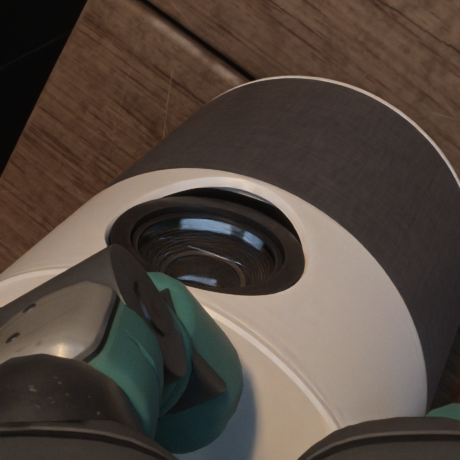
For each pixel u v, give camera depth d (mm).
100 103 359
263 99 304
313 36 319
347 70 319
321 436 203
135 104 353
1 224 399
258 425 207
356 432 106
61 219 386
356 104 306
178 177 251
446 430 105
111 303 139
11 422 107
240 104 303
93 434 105
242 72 341
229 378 182
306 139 276
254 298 209
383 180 276
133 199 242
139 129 357
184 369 155
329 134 283
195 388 171
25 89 786
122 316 139
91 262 151
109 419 113
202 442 183
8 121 745
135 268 159
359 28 312
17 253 402
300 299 217
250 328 201
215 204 246
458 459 100
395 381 232
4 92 769
